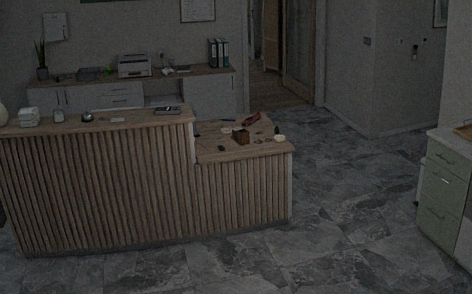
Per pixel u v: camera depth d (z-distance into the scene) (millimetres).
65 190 2248
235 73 5023
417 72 4547
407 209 3072
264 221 2809
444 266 2343
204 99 4497
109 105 4117
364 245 2654
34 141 2134
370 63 4371
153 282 2234
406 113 4600
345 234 2797
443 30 4586
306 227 2901
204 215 2651
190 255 2539
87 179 2292
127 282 2203
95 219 2370
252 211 2757
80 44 4284
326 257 2543
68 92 3930
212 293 2182
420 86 4604
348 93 4893
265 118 3275
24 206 2157
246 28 4958
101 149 2319
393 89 4460
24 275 2080
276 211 2830
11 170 2099
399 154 4070
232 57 4973
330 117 5162
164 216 2522
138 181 2417
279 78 6928
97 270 2273
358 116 4685
